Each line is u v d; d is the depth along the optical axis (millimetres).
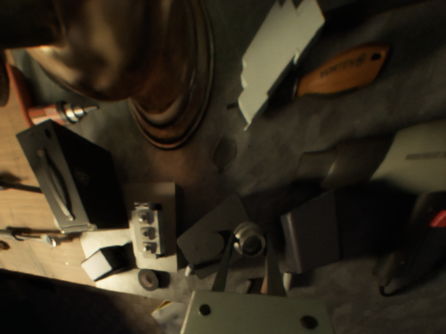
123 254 401
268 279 111
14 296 2397
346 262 271
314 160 196
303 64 183
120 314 1974
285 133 216
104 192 292
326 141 208
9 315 2385
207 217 253
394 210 222
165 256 327
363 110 187
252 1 173
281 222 239
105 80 125
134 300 1749
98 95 139
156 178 295
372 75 161
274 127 216
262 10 174
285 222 219
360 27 162
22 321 2553
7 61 271
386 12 154
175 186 257
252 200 267
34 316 2699
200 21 182
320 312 60
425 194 180
